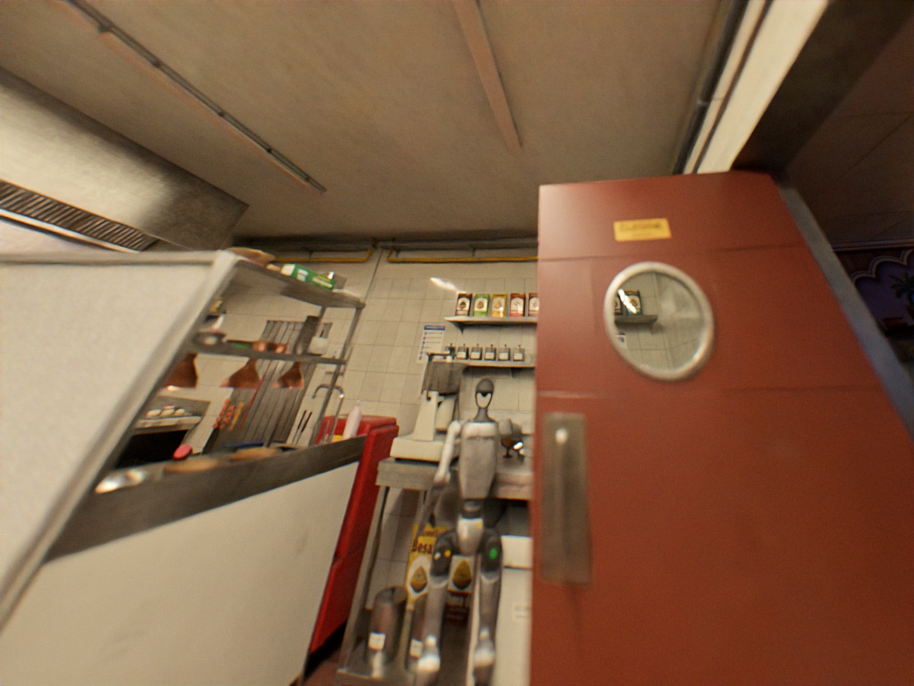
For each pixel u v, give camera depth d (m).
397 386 2.319
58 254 1.080
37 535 0.547
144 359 0.792
